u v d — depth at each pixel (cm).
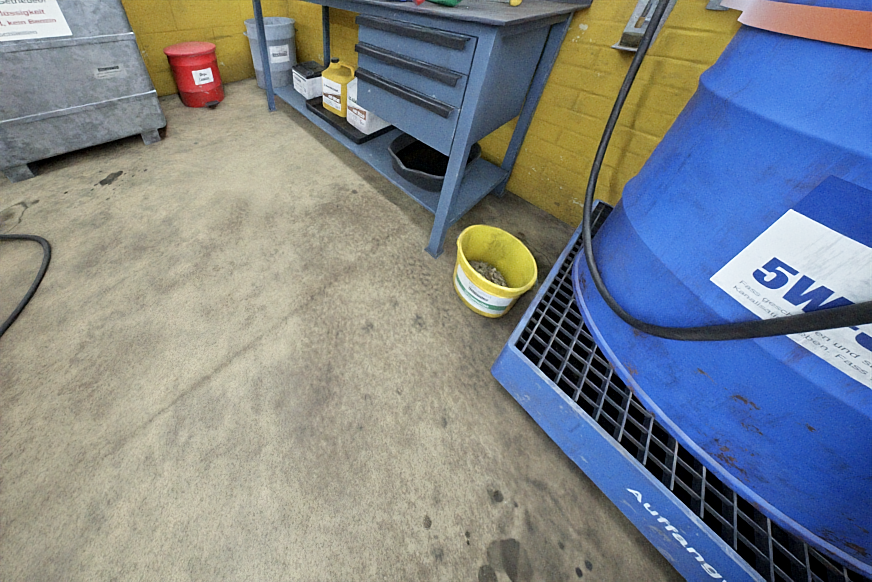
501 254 95.8
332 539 52.4
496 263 98.2
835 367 34.1
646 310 52.7
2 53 113.0
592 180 73.6
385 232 113.4
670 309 48.8
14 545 51.1
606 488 53.2
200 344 78.7
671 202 49.9
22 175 133.9
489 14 64.7
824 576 46.9
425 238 111.3
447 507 55.8
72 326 81.8
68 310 85.5
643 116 90.6
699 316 45.0
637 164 95.4
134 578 48.6
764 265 38.1
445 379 73.2
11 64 115.7
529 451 62.6
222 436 63.5
